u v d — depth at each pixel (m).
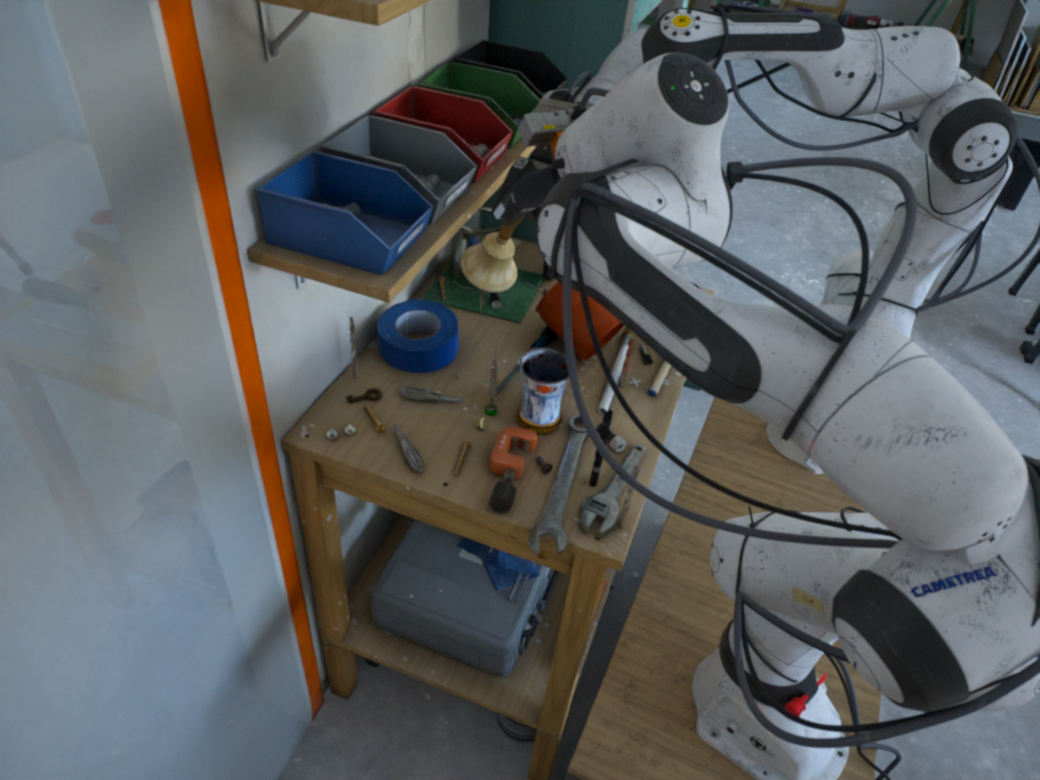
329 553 1.314
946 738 1.705
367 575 1.628
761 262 3.255
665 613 1.186
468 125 1.187
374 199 0.989
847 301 1.246
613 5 1.324
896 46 0.985
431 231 0.997
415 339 1.272
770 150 4.199
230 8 0.783
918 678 0.495
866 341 0.521
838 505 1.389
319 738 1.595
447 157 1.072
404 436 1.154
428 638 1.475
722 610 1.199
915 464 0.479
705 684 1.058
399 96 1.150
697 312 0.555
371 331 1.341
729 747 1.024
